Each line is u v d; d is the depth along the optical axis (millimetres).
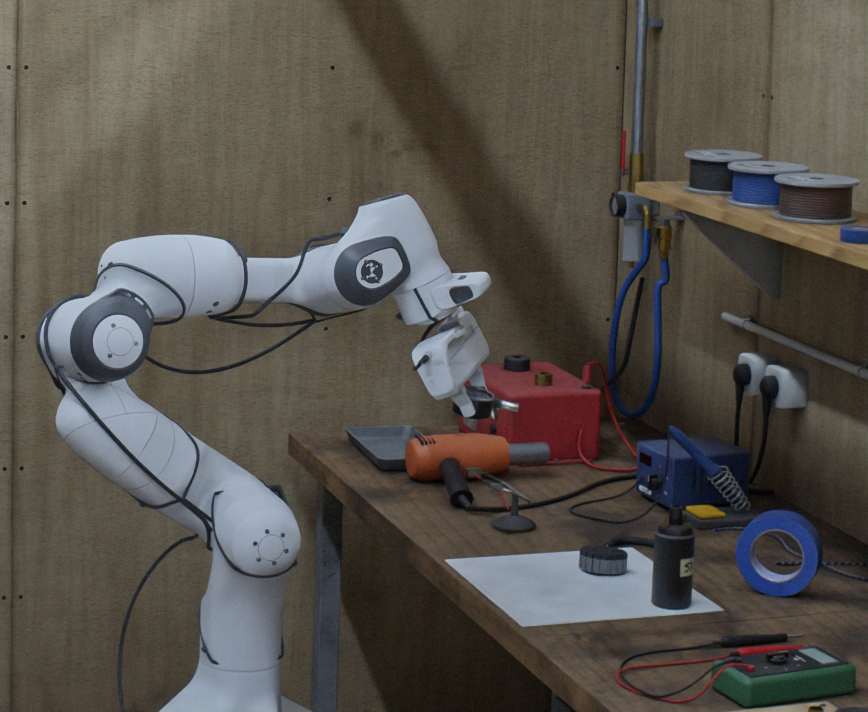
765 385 3729
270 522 2918
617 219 4475
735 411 3843
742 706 2793
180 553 4316
